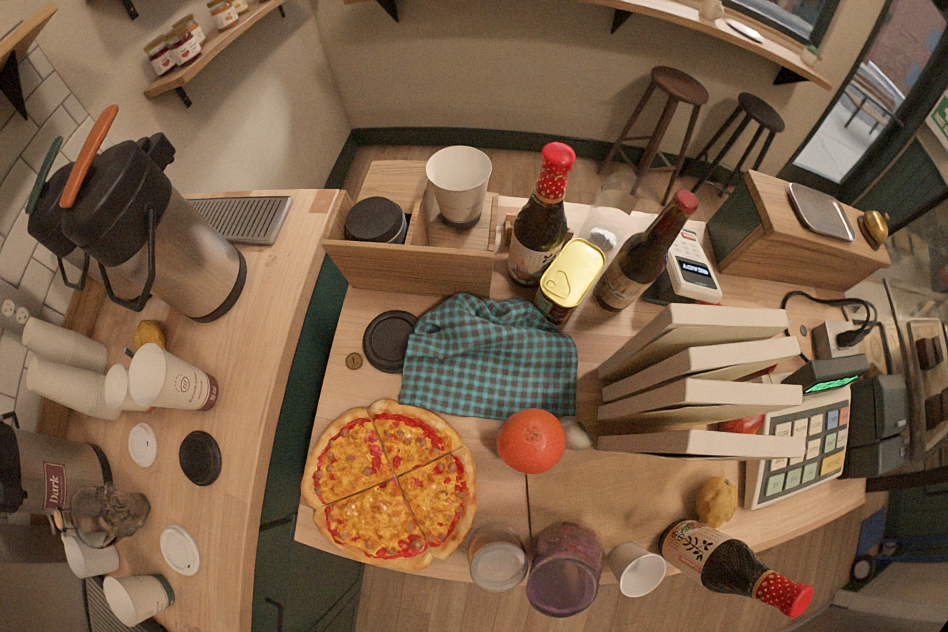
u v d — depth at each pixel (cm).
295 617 43.6
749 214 38.2
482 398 41.6
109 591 17.8
